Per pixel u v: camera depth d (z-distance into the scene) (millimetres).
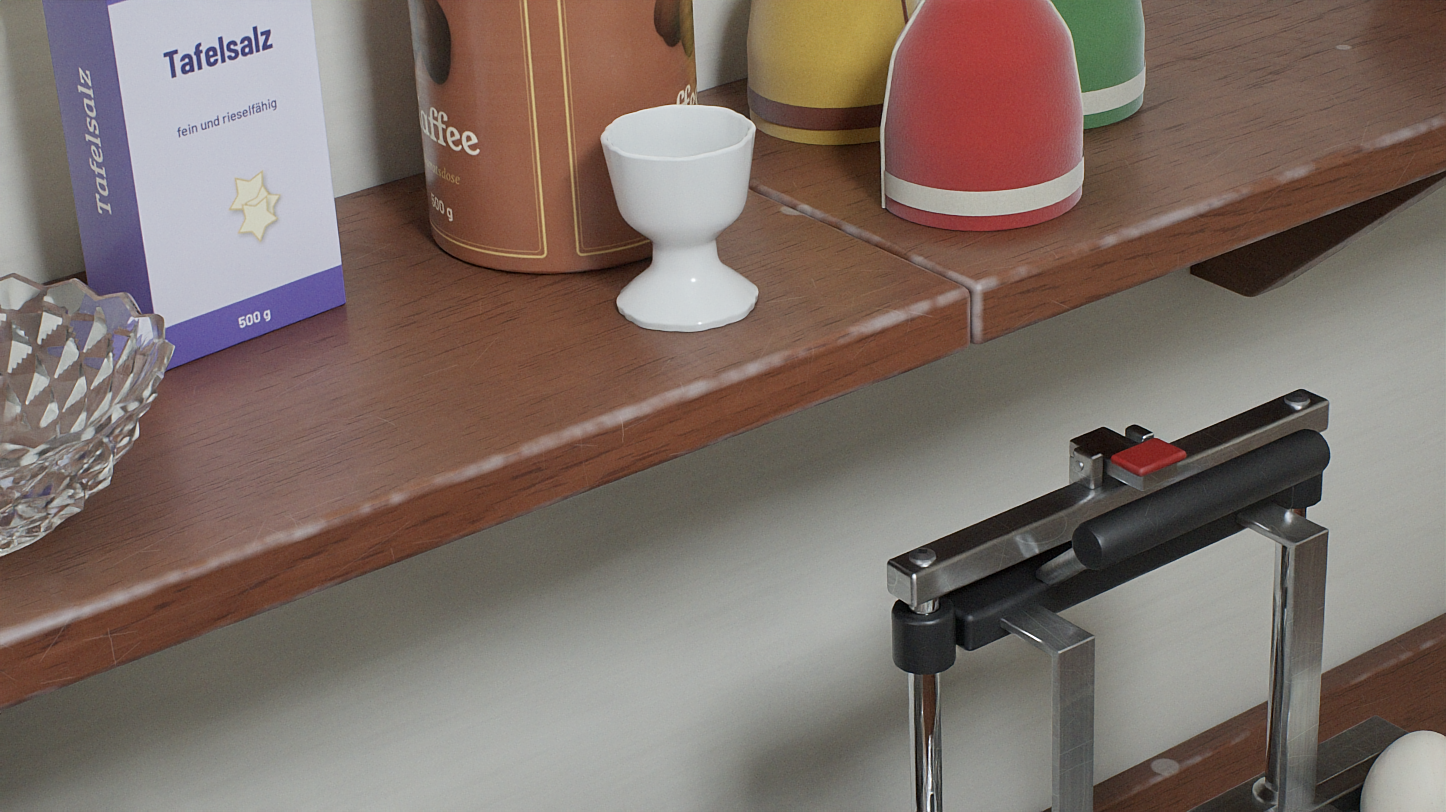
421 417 872
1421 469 1518
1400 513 1520
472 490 843
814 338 911
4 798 1050
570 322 932
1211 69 1123
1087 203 1003
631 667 1219
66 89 894
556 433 859
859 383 925
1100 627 1400
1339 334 1436
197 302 912
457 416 872
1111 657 1413
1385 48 1135
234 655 1091
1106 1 1053
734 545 1231
